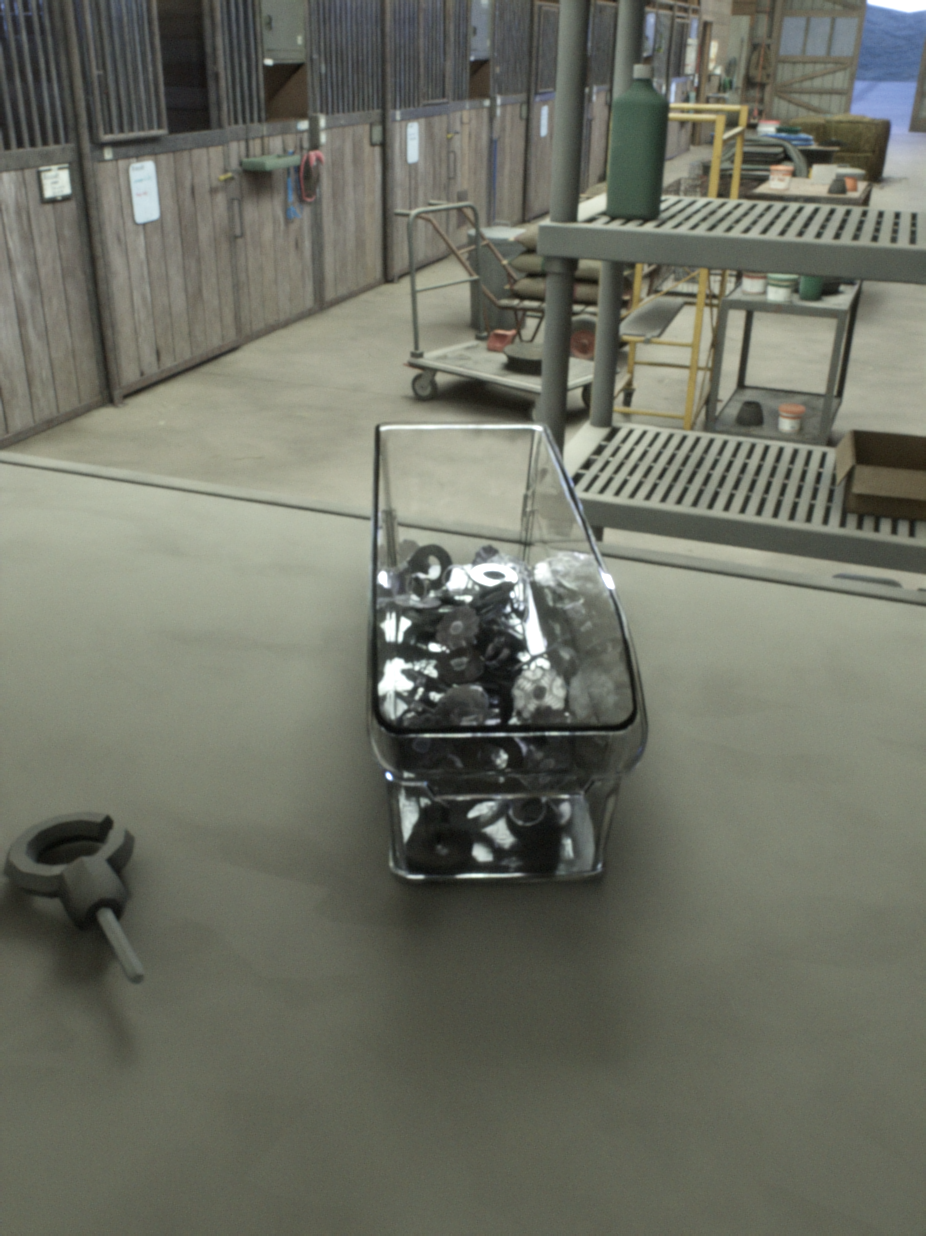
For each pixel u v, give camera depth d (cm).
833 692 58.4
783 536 188.7
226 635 62.9
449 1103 35.4
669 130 1826.1
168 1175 33.0
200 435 542.8
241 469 500.9
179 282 619.2
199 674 59.0
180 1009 38.7
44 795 49.4
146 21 548.9
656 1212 32.2
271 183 704.8
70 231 539.2
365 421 566.7
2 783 50.2
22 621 64.1
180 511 79.3
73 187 535.9
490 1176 33.2
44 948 41.2
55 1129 34.4
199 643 62.0
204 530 76.3
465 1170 33.3
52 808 48.6
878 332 761.9
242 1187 32.7
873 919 43.2
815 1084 36.3
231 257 663.5
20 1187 32.6
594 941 41.9
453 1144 34.1
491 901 43.8
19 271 511.5
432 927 42.4
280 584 68.9
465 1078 36.3
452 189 993.6
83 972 40.1
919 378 657.0
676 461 216.2
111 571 70.2
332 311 794.7
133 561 71.6
